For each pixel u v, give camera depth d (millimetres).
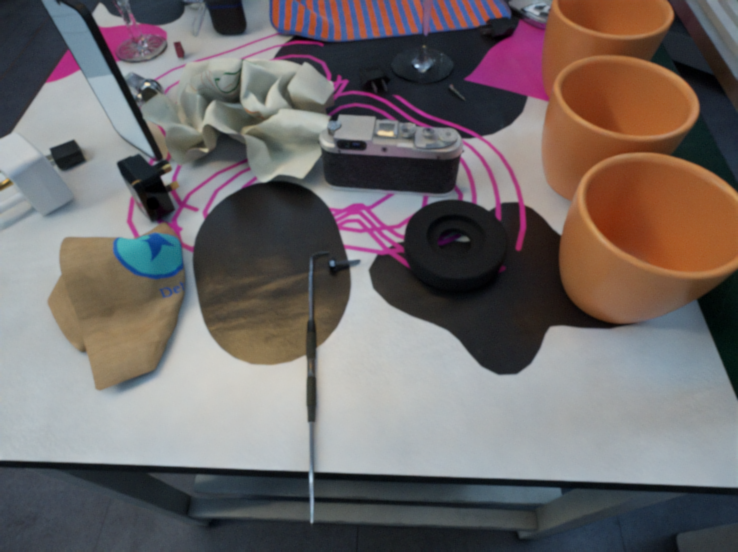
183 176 511
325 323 408
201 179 507
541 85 583
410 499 863
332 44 644
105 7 714
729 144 1666
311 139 517
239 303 421
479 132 538
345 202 484
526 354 387
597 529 1020
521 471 338
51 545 1031
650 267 311
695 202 372
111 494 687
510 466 340
